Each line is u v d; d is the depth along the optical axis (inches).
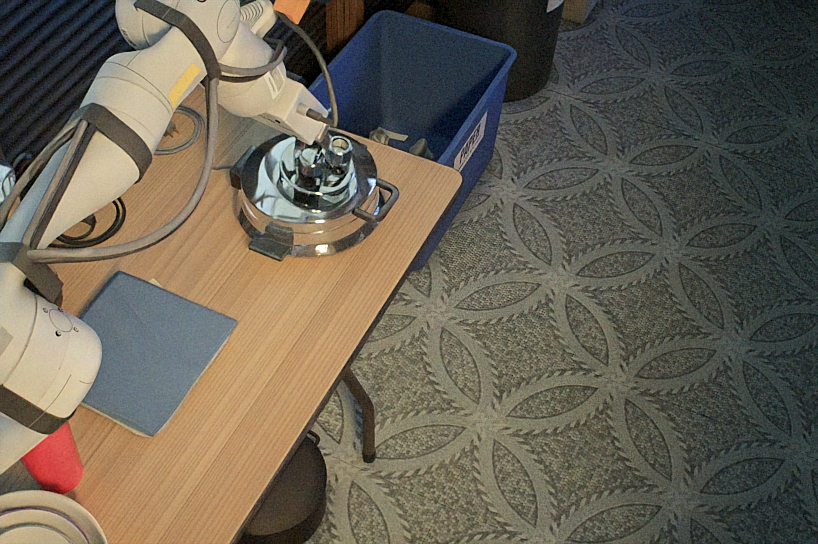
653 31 125.10
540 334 93.27
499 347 92.25
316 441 81.11
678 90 117.30
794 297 96.50
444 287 96.84
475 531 80.09
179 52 30.75
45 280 27.72
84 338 28.27
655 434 86.17
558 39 123.29
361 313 57.48
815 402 88.28
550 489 82.65
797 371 90.58
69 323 28.15
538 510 81.36
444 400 88.41
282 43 38.04
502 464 84.22
